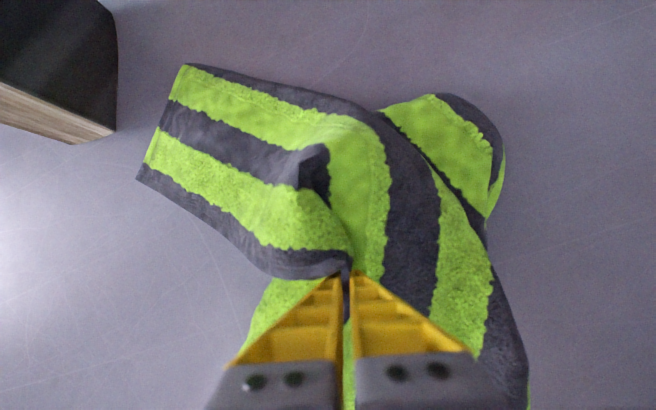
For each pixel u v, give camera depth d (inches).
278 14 8.68
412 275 5.43
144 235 8.31
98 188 8.77
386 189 5.12
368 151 4.95
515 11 7.61
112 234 8.47
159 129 8.37
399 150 5.35
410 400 1.99
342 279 4.76
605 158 6.79
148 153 8.45
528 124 7.16
